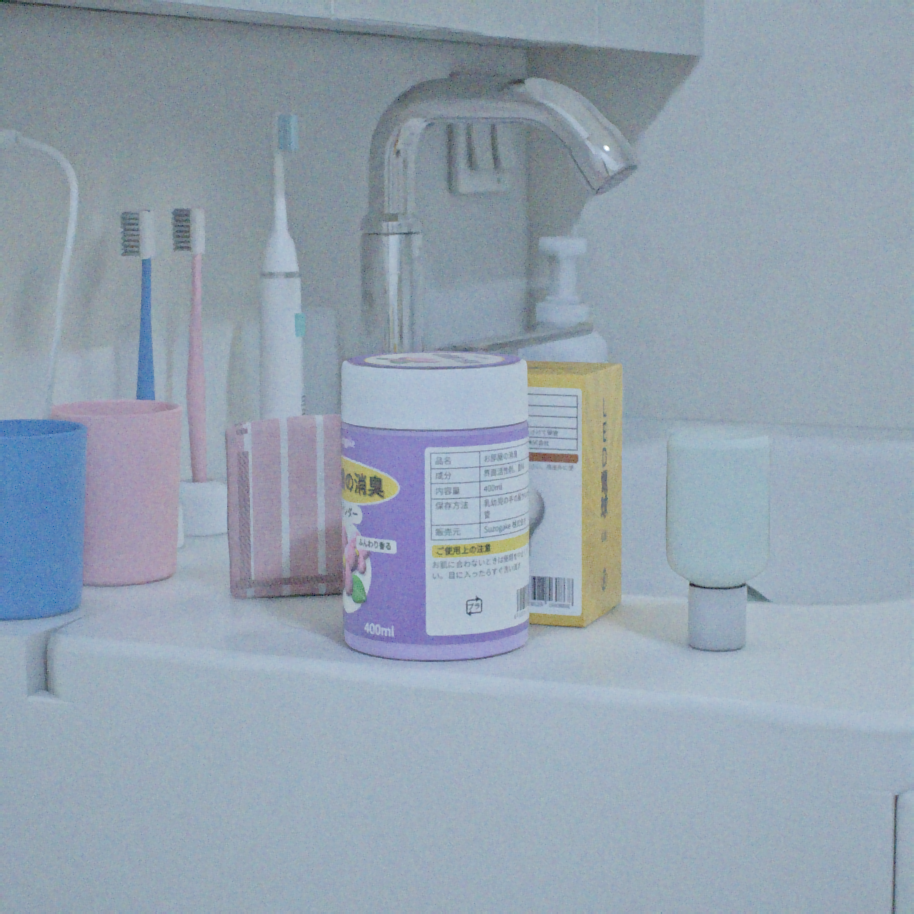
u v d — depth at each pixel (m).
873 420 1.791
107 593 1.148
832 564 1.709
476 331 1.795
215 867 1.023
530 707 0.950
